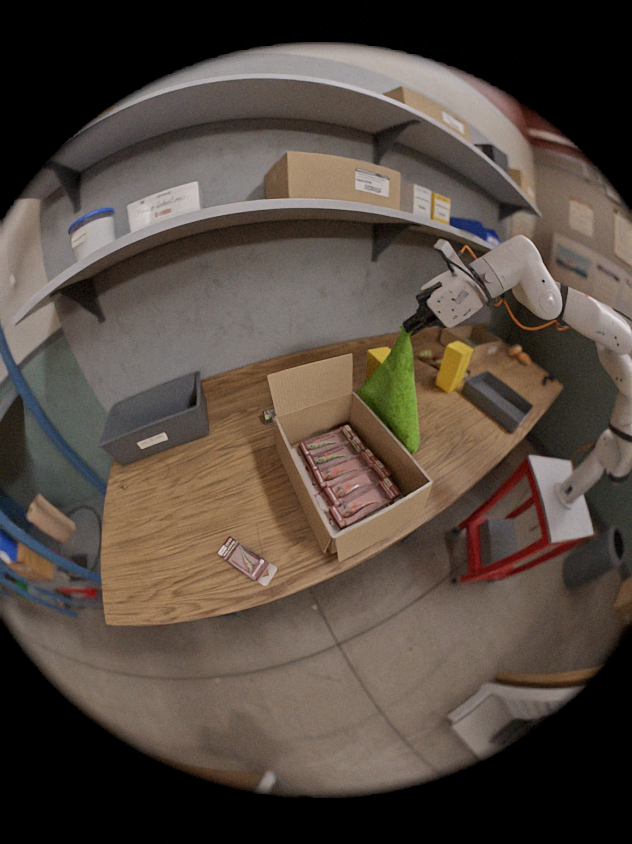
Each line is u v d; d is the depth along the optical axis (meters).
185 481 0.519
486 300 0.289
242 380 0.786
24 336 0.243
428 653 0.651
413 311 0.913
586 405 0.931
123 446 0.500
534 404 0.707
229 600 0.324
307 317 0.743
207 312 0.584
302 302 0.698
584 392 0.930
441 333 1.045
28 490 0.462
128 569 0.328
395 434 0.608
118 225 0.279
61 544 0.499
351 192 0.336
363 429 0.574
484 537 0.856
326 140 0.322
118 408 0.593
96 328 0.420
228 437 0.629
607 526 0.658
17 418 0.326
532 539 0.971
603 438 0.303
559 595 0.593
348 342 0.878
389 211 0.380
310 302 0.710
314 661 0.688
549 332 1.108
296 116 0.225
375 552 0.396
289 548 0.408
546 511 0.454
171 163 0.229
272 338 0.740
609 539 0.396
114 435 0.546
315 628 0.824
